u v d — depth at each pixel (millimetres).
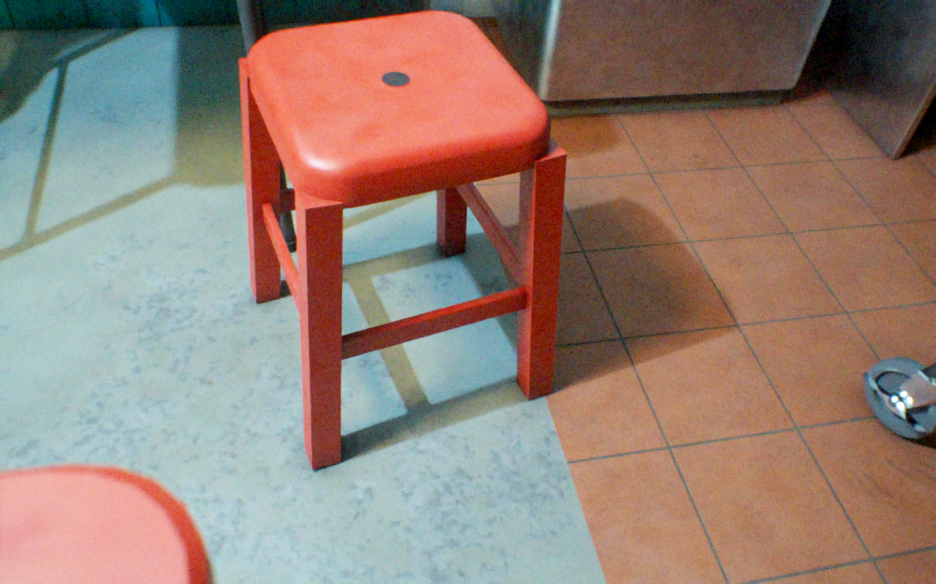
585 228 1405
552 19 1468
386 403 1106
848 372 1216
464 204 1239
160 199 1367
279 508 982
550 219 907
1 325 1147
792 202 1507
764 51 1614
